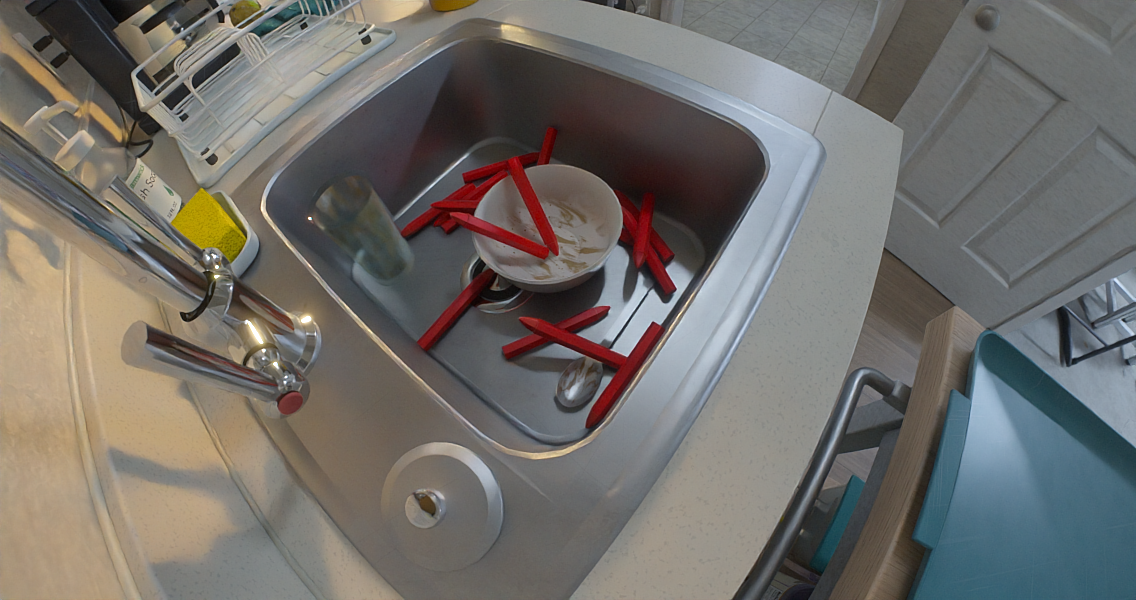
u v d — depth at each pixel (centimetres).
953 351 23.7
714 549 16.4
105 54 27.1
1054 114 52.3
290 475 18.3
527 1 43.0
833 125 29.9
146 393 15.7
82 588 6.0
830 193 26.1
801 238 24.2
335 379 20.8
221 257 18.9
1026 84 54.4
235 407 20.2
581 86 36.7
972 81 66.0
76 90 35.6
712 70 33.6
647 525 17.1
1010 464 18.7
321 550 16.5
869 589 17.3
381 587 15.8
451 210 42.8
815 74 183.7
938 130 83.2
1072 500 16.1
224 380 11.1
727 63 34.3
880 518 21.1
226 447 18.9
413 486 17.4
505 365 36.7
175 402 17.9
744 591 24.0
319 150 32.8
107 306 16.8
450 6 42.5
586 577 16.1
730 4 227.5
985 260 94.3
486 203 38.1
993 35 53.7
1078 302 110.7
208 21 70.6
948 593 15.6
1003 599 14.3
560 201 42.4
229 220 24.7
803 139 28.5
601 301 39.3
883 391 30.2
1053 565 14.3
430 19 42.6
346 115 33.3
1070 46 40.6
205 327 14.1
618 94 34.8
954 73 68.3
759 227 24.4
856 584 18.8
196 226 23.4
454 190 47.2
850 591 18.8
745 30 206.7
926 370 25.9
